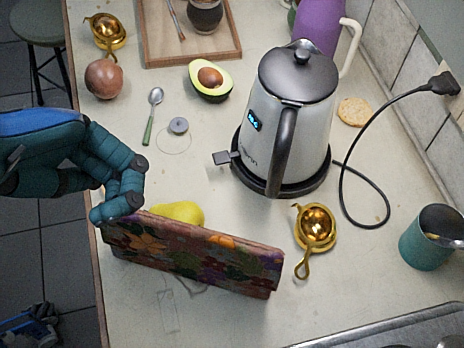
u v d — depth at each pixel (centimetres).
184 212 73.5
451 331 72.0
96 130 33.7
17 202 181.5
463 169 79.0
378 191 84.7
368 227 80.5
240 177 84.2
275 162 66.9
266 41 104.6
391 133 92.3
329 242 76.8
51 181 32.9
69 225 177.3
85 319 159.1
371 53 100.7
